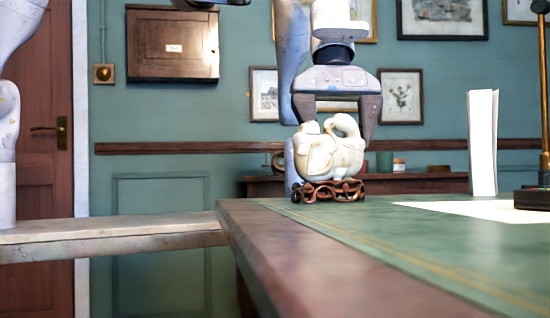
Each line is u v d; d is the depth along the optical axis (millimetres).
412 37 2333
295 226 407
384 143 2301
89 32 2129
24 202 2155
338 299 170
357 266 229
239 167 2210
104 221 1182
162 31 2078
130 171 2137
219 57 2211
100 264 2107
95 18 2135
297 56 1259
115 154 2130
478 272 208
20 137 2160
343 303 165
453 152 2369
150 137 2154
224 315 2180
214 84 2204
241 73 2224
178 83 2180
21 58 2171
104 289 2107
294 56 1258
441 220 431
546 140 993
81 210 2087
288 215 508
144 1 2168
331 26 772
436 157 2356
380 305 162
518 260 234
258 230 383
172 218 1216
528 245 280
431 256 249
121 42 2148
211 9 2106
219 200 865
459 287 182
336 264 235
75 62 2101
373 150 2300
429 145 2335
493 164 845
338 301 167
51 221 1219
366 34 789
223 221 570
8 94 1078
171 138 2168
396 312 154
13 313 2122
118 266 2118
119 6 2152
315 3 857
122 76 2144
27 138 2165
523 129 2429
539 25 1003
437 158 2356
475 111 836
